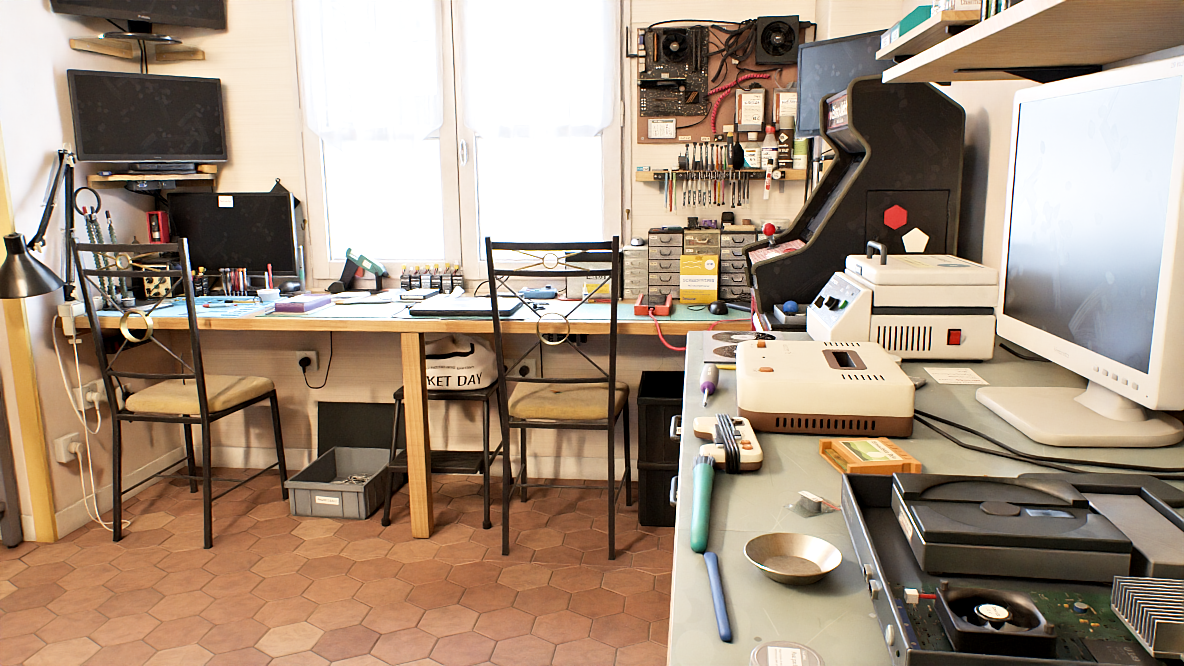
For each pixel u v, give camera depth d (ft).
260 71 10.692
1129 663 1.735
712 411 3.707
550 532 9.526
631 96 10.191
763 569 2.153
